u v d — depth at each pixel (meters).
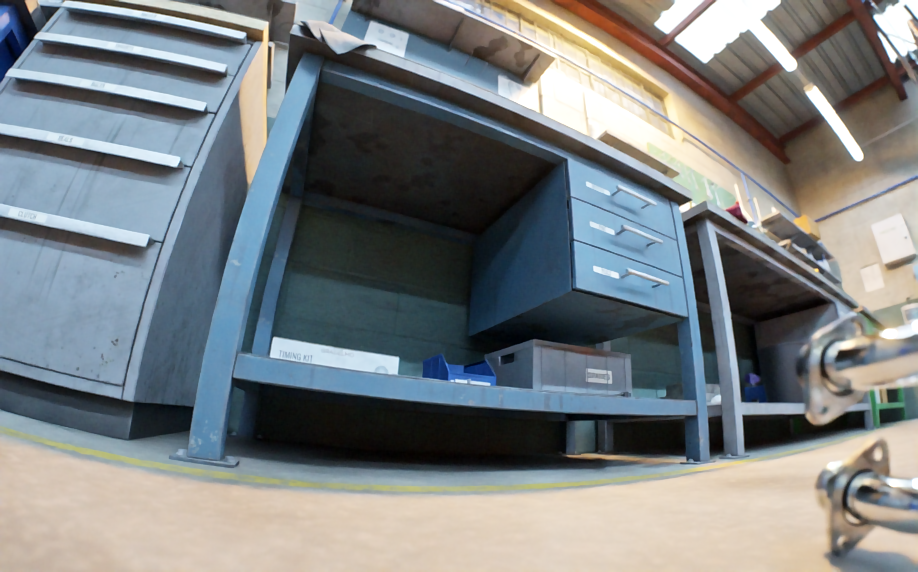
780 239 3.284
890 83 2.840
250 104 0.903
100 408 0.522
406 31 1.805
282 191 1.320
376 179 1.245
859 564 0.155
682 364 1.067
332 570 0.203
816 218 3.799
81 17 0.616
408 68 0.826
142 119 0.649
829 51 2.847
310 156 1.133
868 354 0.171
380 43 1.704
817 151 3.818
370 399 1.207
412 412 1.319
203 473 0.422
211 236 0.865
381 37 1.719
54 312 0.497
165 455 0.485
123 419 0.537
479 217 1.447
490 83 1.951
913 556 0.138
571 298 0.961
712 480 0.613
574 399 0.812
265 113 1.107
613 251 0.998
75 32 0.604
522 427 1.485
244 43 0.799
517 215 1.240
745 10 2.024
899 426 1.676
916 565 0.126
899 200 2.872
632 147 1.999
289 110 0.709
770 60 3.175
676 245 1.150
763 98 3.699
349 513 0.353
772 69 3.211
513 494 0.537
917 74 2.576
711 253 1.259
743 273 1.743
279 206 1.317
